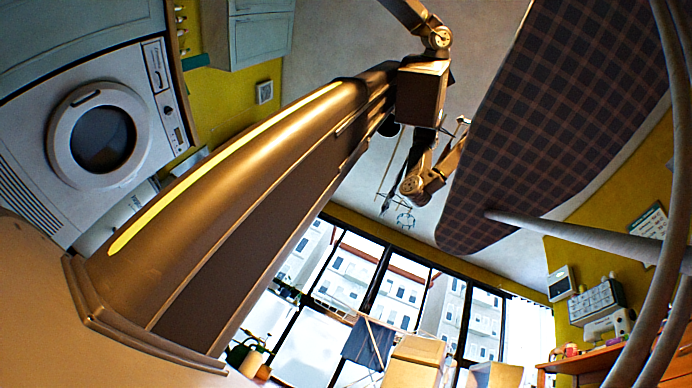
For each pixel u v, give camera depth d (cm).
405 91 71.1
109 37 41.3
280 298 210.9
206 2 101.5
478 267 311.9
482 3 124.3
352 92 47.8
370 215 331.1
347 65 201.2
